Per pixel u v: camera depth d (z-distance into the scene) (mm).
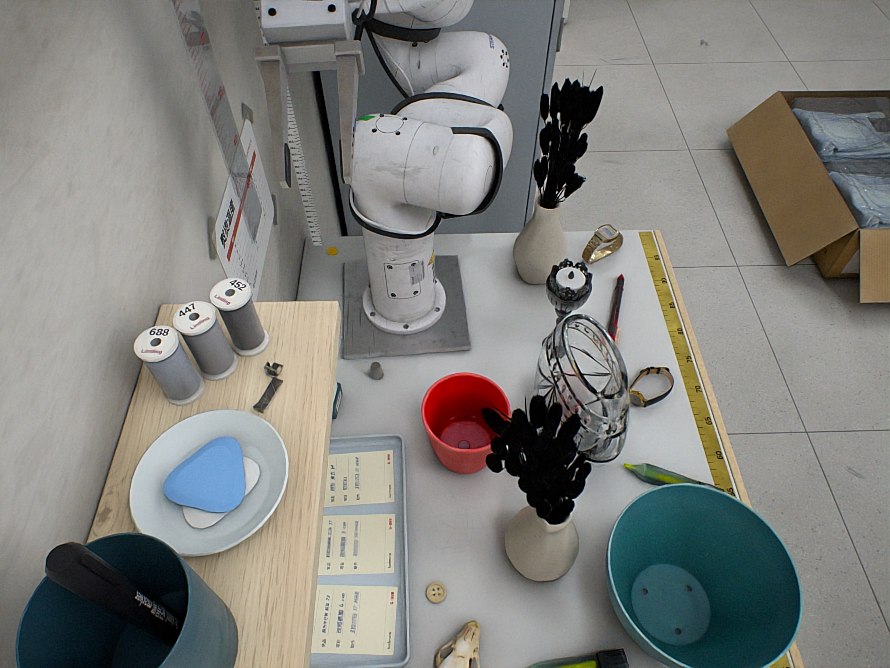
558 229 916
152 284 483
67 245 372
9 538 316
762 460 1632
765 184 2153
